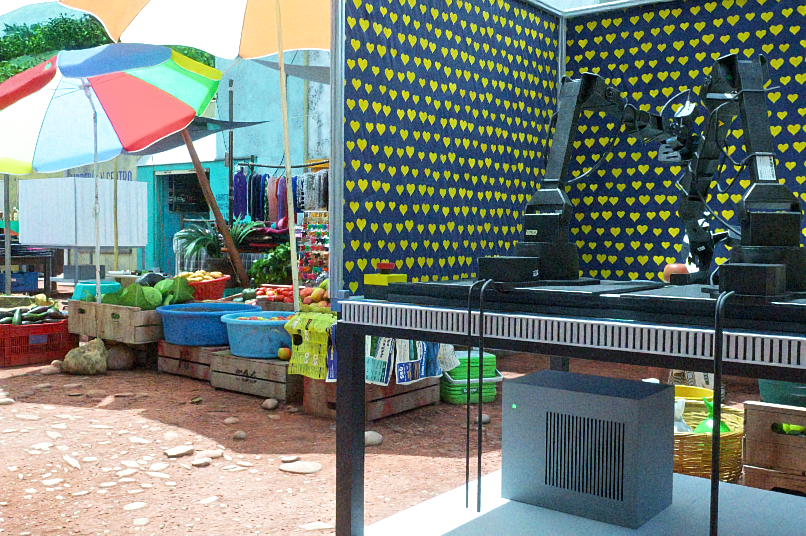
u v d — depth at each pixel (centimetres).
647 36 244.3
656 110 243.2
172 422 394.4
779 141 222.6
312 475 309.5
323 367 382.4
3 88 483.7
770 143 143.1
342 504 180.7
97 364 518.9
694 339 128.6
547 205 165.1
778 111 222.5
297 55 1095.5
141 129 613.5
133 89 582.9
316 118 1088.4
